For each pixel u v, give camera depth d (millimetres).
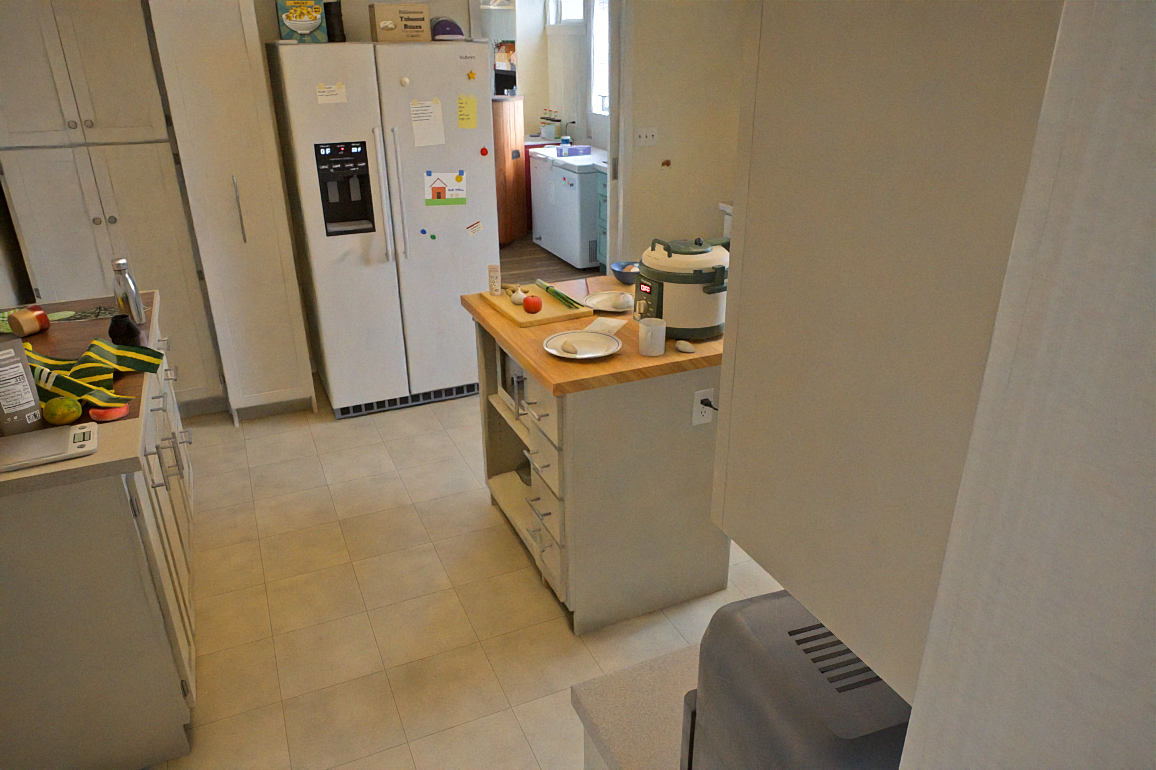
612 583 2603
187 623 2330
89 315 2775
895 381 485
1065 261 299
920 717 421
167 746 2168
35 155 3390
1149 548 289
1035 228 314
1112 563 303
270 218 3718
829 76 492
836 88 488
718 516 709
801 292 552
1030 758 354
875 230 479
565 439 2332
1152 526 287
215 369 4017
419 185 3761
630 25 4677
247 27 3394
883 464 507
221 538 3143
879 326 490
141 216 3641
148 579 1973
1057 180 297
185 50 3341
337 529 3194
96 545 1891
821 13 489
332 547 3082
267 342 3922
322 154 3536
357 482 3526
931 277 447
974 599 368
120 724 2087
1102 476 301
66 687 1990
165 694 2108
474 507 3334
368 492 3449
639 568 2628
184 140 3453
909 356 472
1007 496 341
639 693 1180
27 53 3259
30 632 1903
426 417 4115
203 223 3604
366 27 4130
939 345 450
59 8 3241
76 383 2112
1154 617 292
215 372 4022
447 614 2723
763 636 840
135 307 2629
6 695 1936
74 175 3479
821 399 552
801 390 570
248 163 3595
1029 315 317
